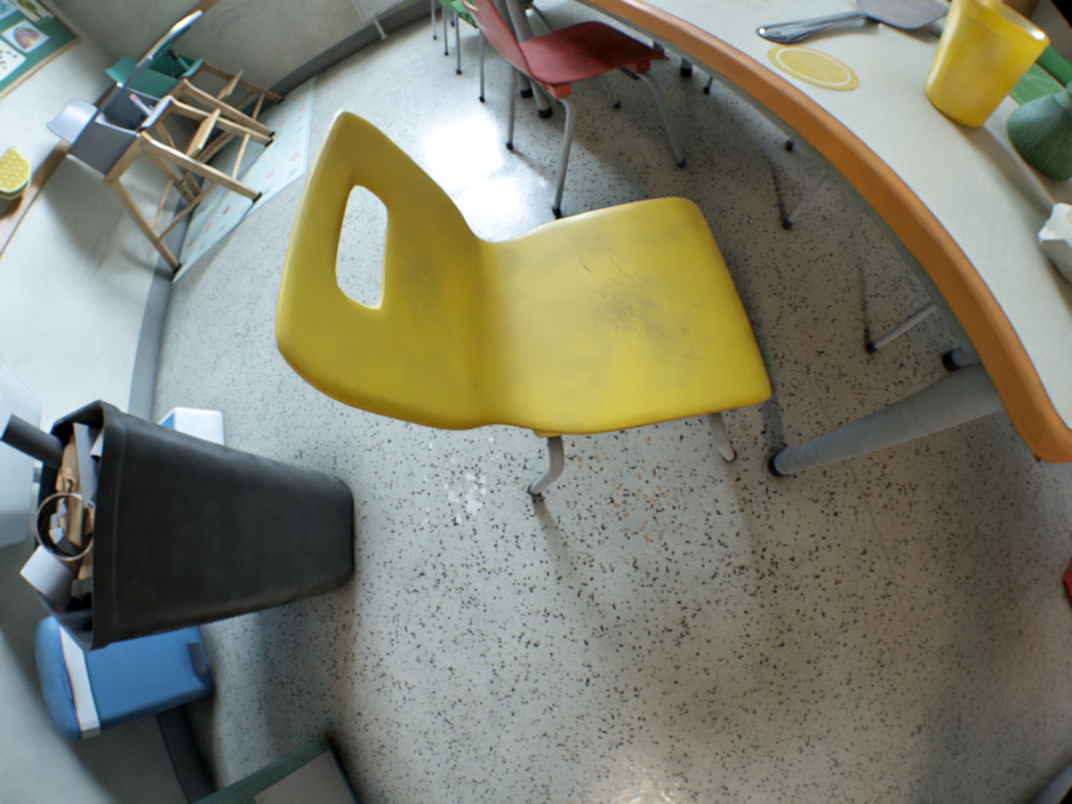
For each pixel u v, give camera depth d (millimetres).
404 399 245
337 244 228
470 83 1068
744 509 542
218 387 941
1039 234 88
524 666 556
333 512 639
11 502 351
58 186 687
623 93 872
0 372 369
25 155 513
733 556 527
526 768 496
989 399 137
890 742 337
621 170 784
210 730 648
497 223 821
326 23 1346
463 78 1093
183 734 630
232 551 404
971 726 275
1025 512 356
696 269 373
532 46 597
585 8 1121
